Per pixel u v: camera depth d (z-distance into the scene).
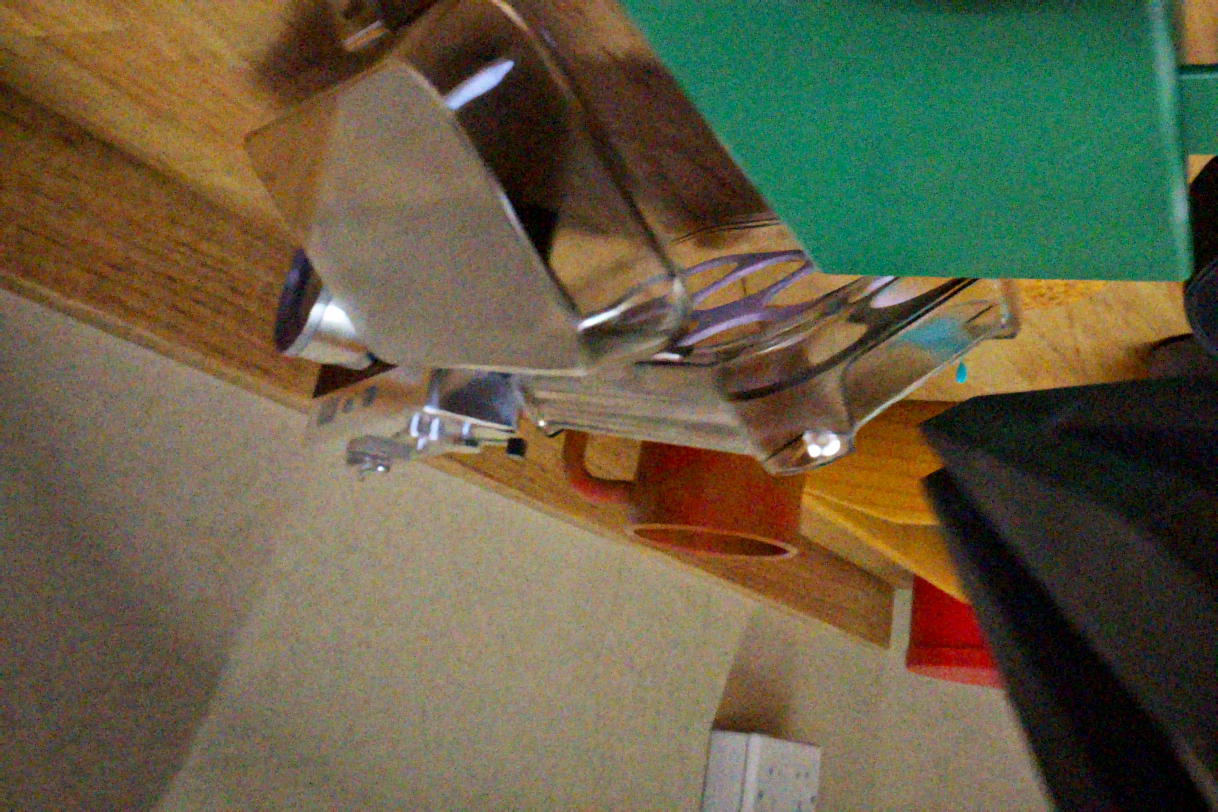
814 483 0.756
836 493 0.749
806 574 1.226
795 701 1.239
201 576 0.608
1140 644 0.126
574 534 0.903
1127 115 0.260
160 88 0.492
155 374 0.591
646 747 0.977
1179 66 0.259
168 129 0.527
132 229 0.559
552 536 0.878
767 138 0.288
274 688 0.645
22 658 0.525
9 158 0.508
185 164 0.559
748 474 0.623
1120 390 0.166
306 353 0.541
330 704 0.680
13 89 0.512
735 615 1.130
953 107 0.265
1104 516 0.129
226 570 0.622
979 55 0.246
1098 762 0.143
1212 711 0.115
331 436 0.566
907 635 1.484
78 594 0.549
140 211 0.563
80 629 0.549
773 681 1.195
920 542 1.008
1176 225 0.306
